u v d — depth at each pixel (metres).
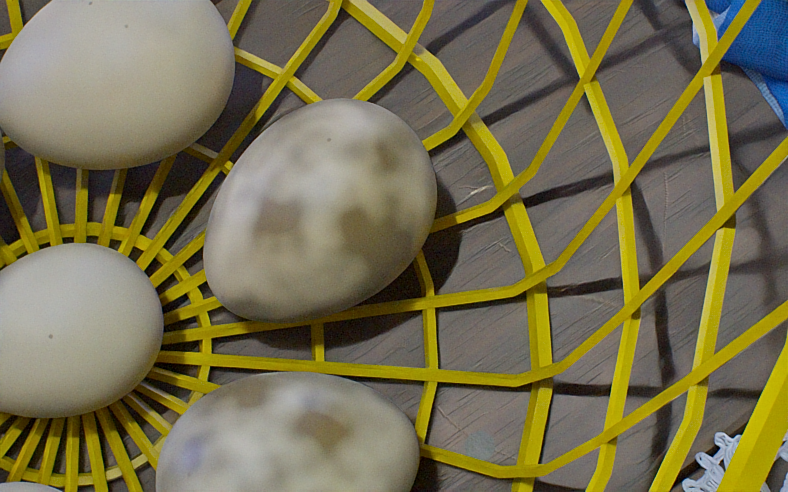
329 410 0.422
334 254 0.435
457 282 0.476
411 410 0.467
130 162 0.463
